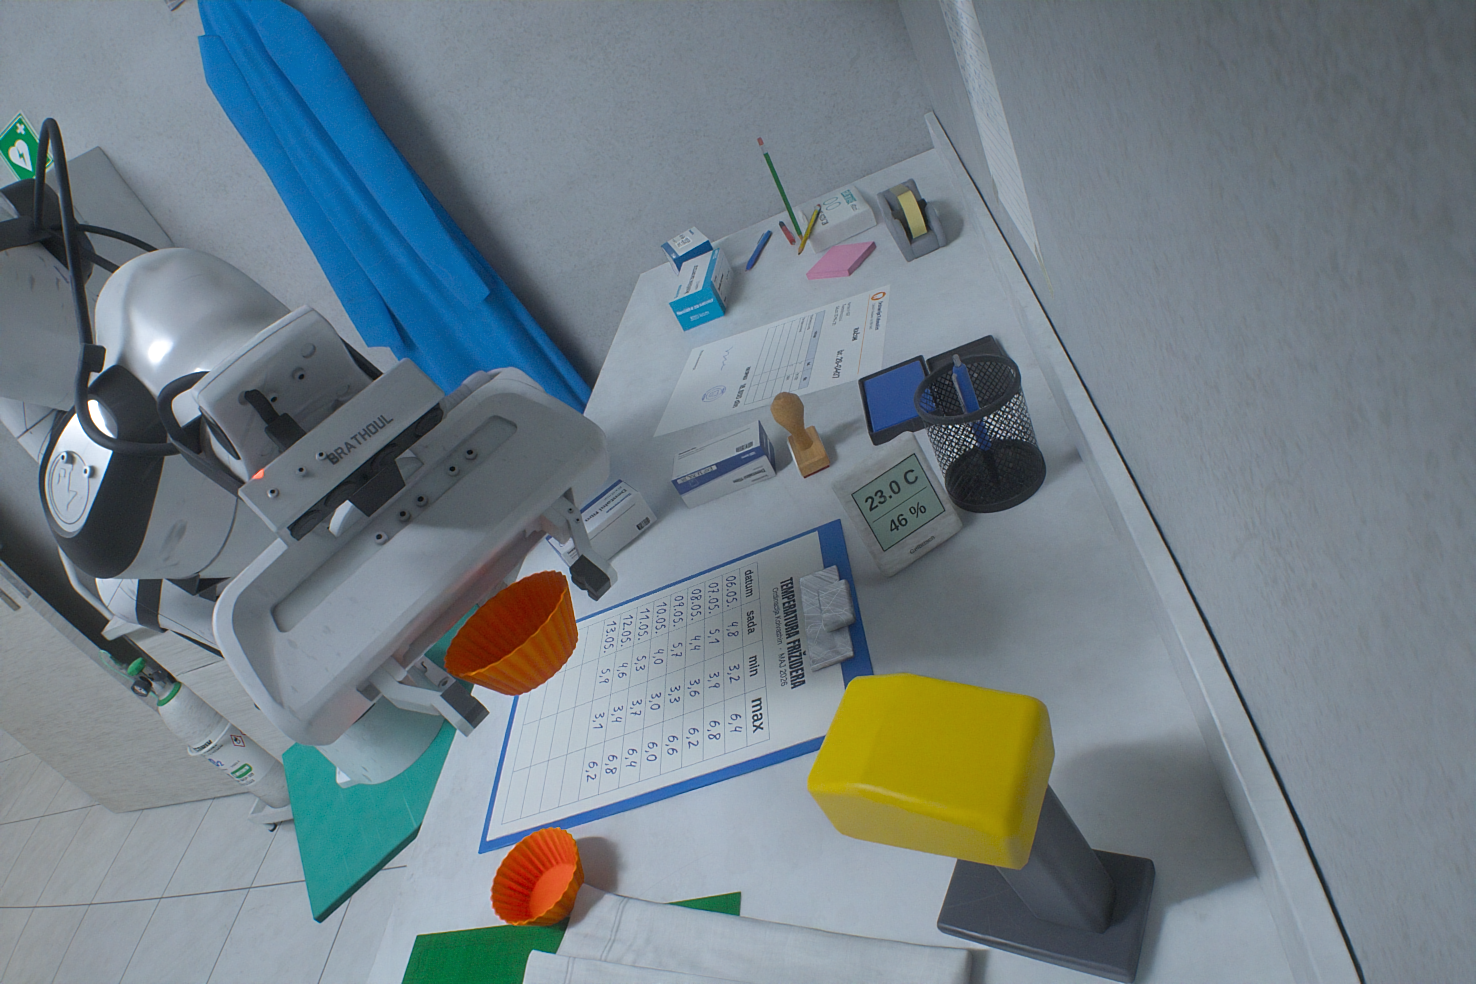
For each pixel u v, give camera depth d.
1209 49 0.182
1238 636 0.354
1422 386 0.138
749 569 0.701
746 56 1.279
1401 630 0.177
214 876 2.155
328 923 1.838
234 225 1.480
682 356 1.131
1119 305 0.394
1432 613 0.159
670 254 1.331
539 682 0.368
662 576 0.756
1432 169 0.113
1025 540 0.595
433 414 0.345
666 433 0.973
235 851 2.203
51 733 2.324
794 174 1.397
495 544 0.369
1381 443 0.162
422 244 1.391
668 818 0.543
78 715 2.221
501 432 0.398
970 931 0.395
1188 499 0.377
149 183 1.424
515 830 0.587
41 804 2.998
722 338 1.118
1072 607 0.532
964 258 0.986
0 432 1.820
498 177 1.417
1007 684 0.509
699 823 0.529
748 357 1.035
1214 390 0.279
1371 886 0.243
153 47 1.265
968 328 0.857
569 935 0.498
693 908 0.482
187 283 0.383
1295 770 0.312
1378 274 0.141
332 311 1.594
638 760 0.588
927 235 1.030
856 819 0.340
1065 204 0.447
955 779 0.308
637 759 0.590
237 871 2.130
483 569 0.387
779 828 0.501
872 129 1.344
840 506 0.720
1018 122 0.508
